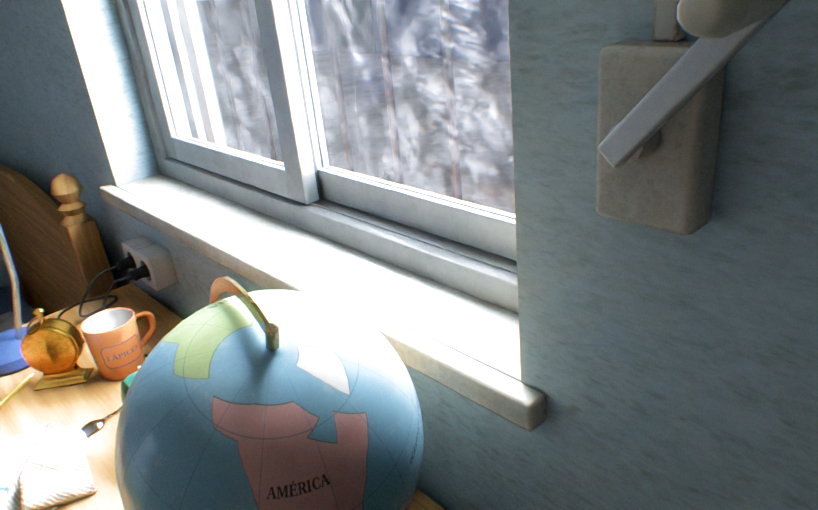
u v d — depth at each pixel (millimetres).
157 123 1308
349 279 838
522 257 556
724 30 266
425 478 810
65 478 859
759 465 457
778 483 451
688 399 482
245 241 989
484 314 726
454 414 714
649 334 487
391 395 508
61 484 834
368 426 480
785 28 353
